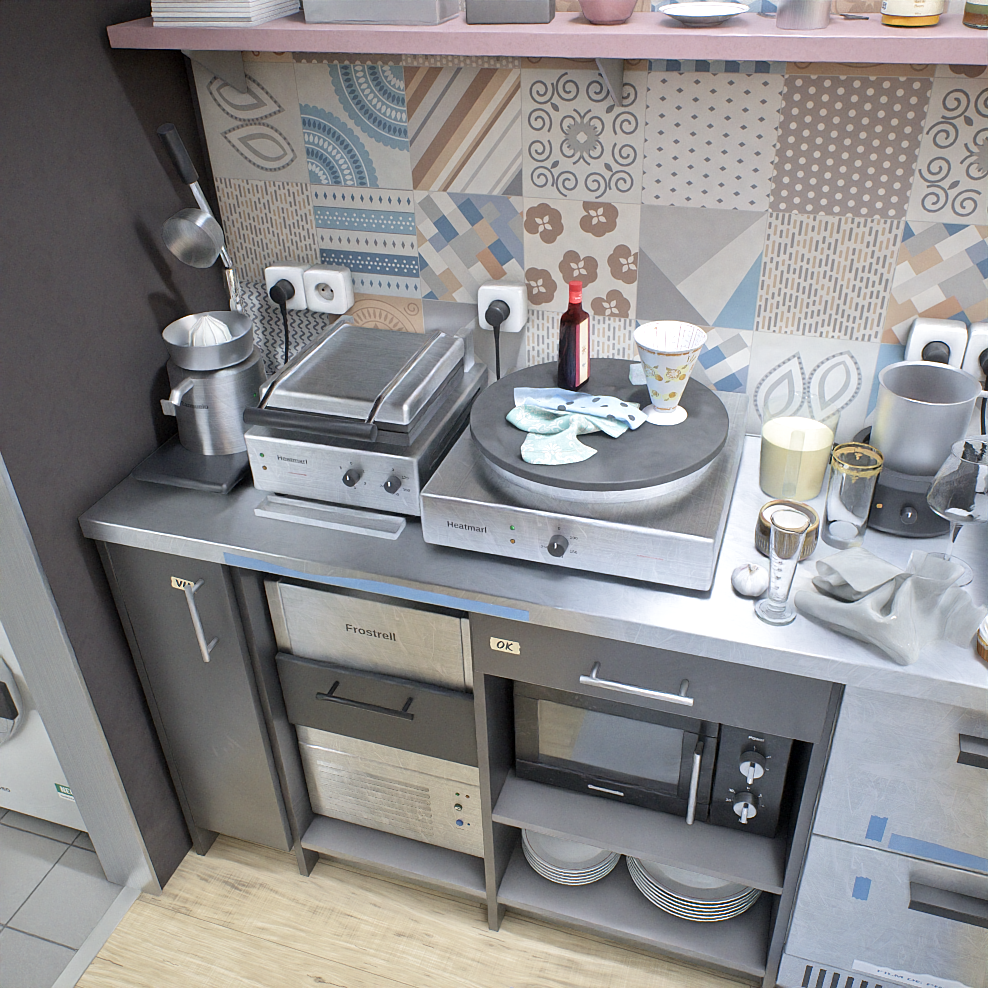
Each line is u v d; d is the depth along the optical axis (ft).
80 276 5.007
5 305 4.569
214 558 4.974
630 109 4.874
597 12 4.257
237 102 5.541
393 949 6.172
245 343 5.312
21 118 4.499
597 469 4.456
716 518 4.355
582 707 5.257
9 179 4.484
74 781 6.069
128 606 5.533
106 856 6.474
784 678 4.285
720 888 5.778
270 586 5.399
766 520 4.582
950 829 4.447
